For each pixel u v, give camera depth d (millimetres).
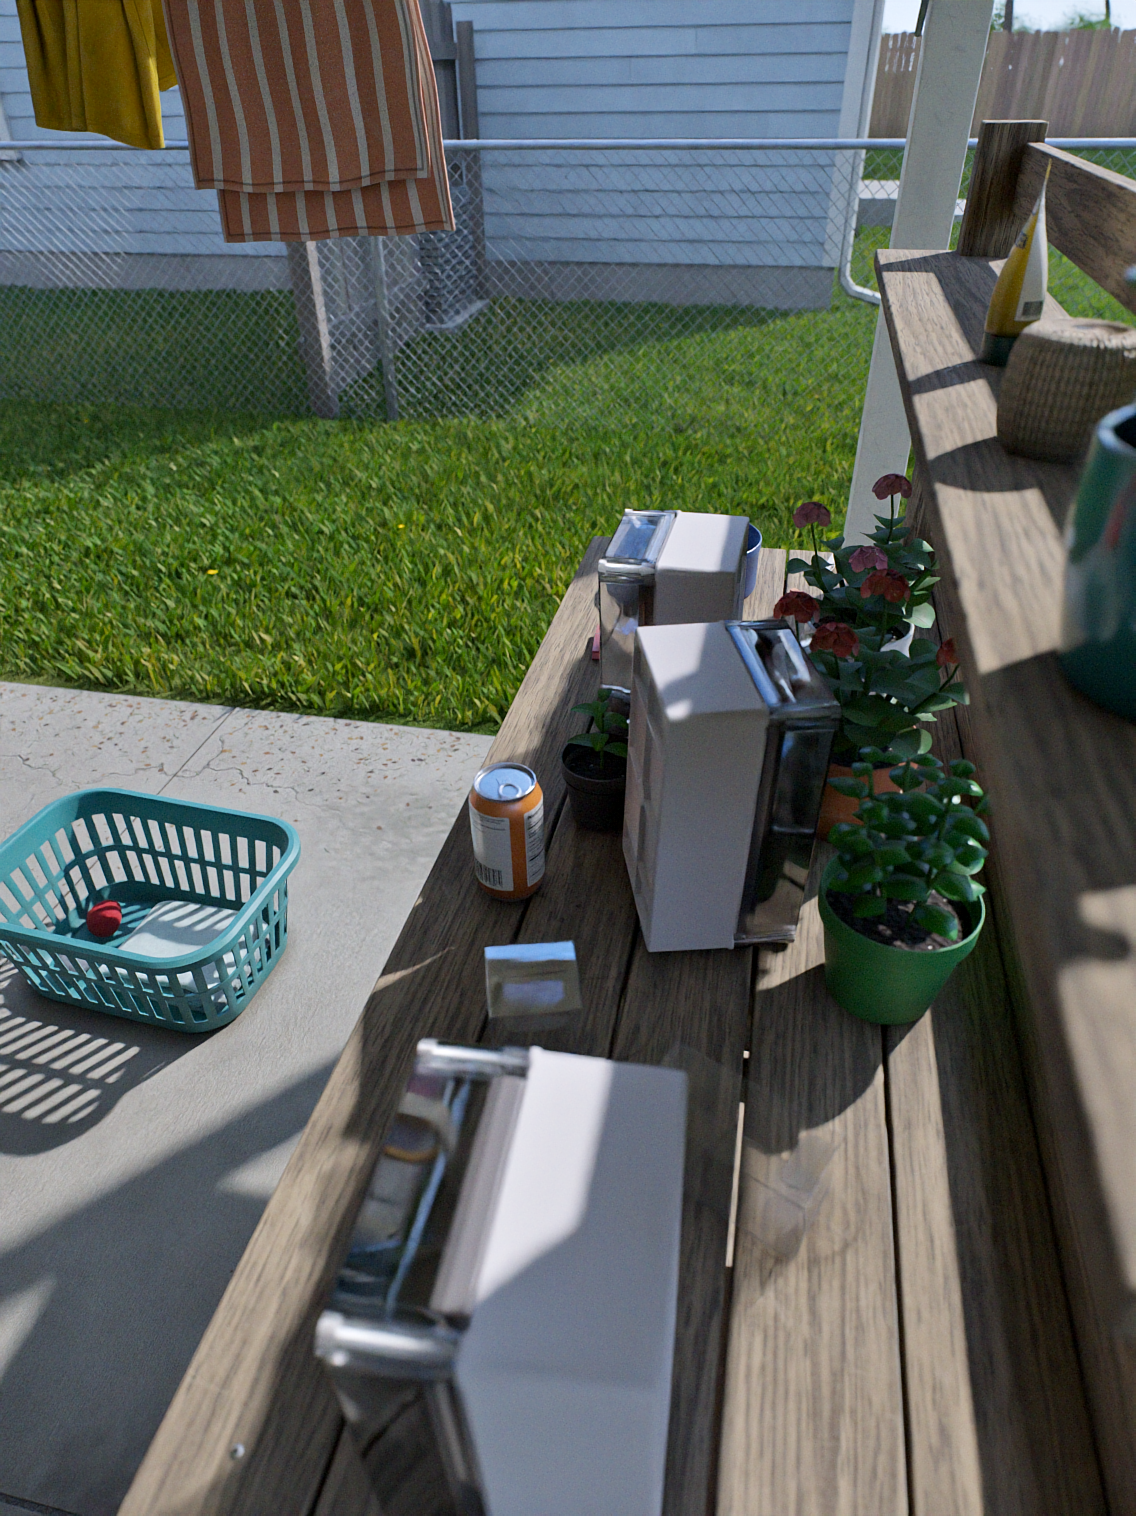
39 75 1716
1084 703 381
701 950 860
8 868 1908
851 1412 565
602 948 863
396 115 1435
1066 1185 644
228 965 1913
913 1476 540
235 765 2560
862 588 836
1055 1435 555
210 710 2780
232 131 1494
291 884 2185
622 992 838
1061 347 571
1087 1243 224
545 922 890
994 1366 584
